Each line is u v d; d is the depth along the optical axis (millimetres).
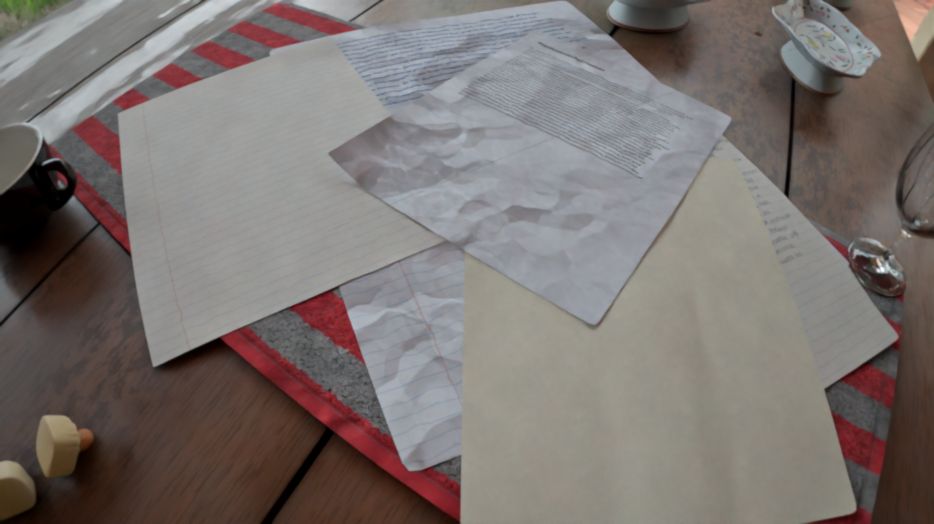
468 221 348
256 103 427
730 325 304
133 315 300
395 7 552
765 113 462
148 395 268
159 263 319
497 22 534
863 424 263
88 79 472
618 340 294
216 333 290
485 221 349
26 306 297
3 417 247
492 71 463
